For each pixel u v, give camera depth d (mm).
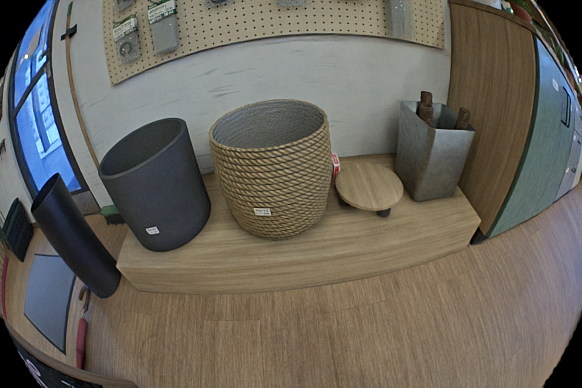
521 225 707
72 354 386
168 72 624
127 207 503
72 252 489
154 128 665
